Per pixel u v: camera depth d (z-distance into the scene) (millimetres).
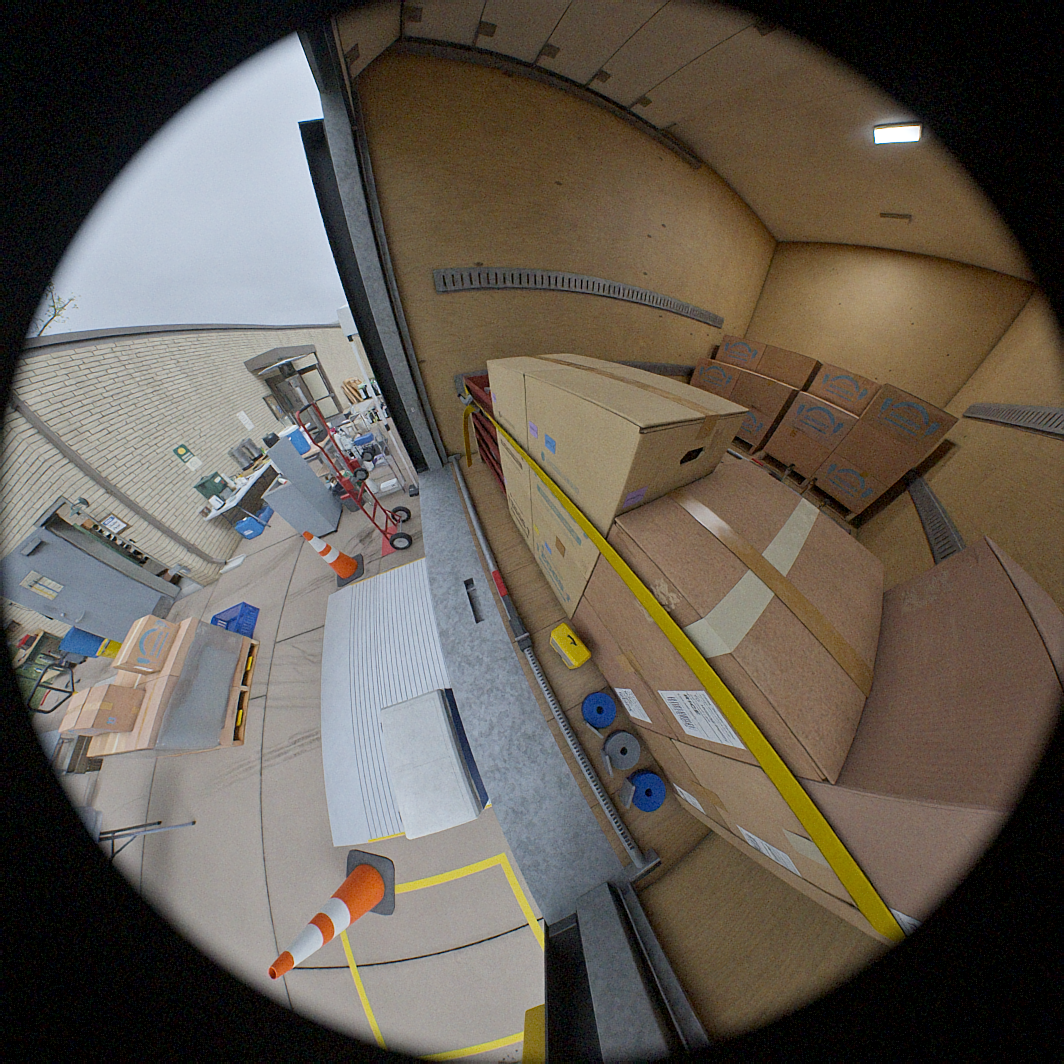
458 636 725
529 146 395
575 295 1077
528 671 646
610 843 295
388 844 562
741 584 221
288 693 1064
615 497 287
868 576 194
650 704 374
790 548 251
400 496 2780
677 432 234
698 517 301
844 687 114
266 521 2470
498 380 558
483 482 1360
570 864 264
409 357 949
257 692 993
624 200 676
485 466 1492
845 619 162
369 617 1575
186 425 1376
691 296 1301
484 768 443
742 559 244
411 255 630
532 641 717
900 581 388
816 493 1264
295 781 666
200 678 640
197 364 1415
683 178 577
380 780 798
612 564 346
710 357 1924
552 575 768
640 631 334
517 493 823
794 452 1298
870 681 106
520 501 821
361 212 385
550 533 619
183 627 674
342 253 508
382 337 796
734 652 170
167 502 1115
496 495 1267
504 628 750
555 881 234
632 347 1516
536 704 575
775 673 146
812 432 1115
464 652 686
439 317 902
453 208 539
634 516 306
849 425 856
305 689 1120
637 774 401
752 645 171
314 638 1420
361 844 524
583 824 336
